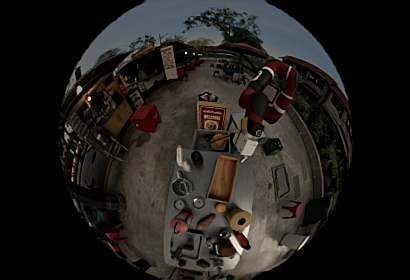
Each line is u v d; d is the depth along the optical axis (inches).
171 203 15.23
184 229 7.54
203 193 17.26
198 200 15.82
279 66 8.17
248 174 19.39
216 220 12.75
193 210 14.52
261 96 8.86
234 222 9.38
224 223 12.02
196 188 18.01
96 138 22.17
